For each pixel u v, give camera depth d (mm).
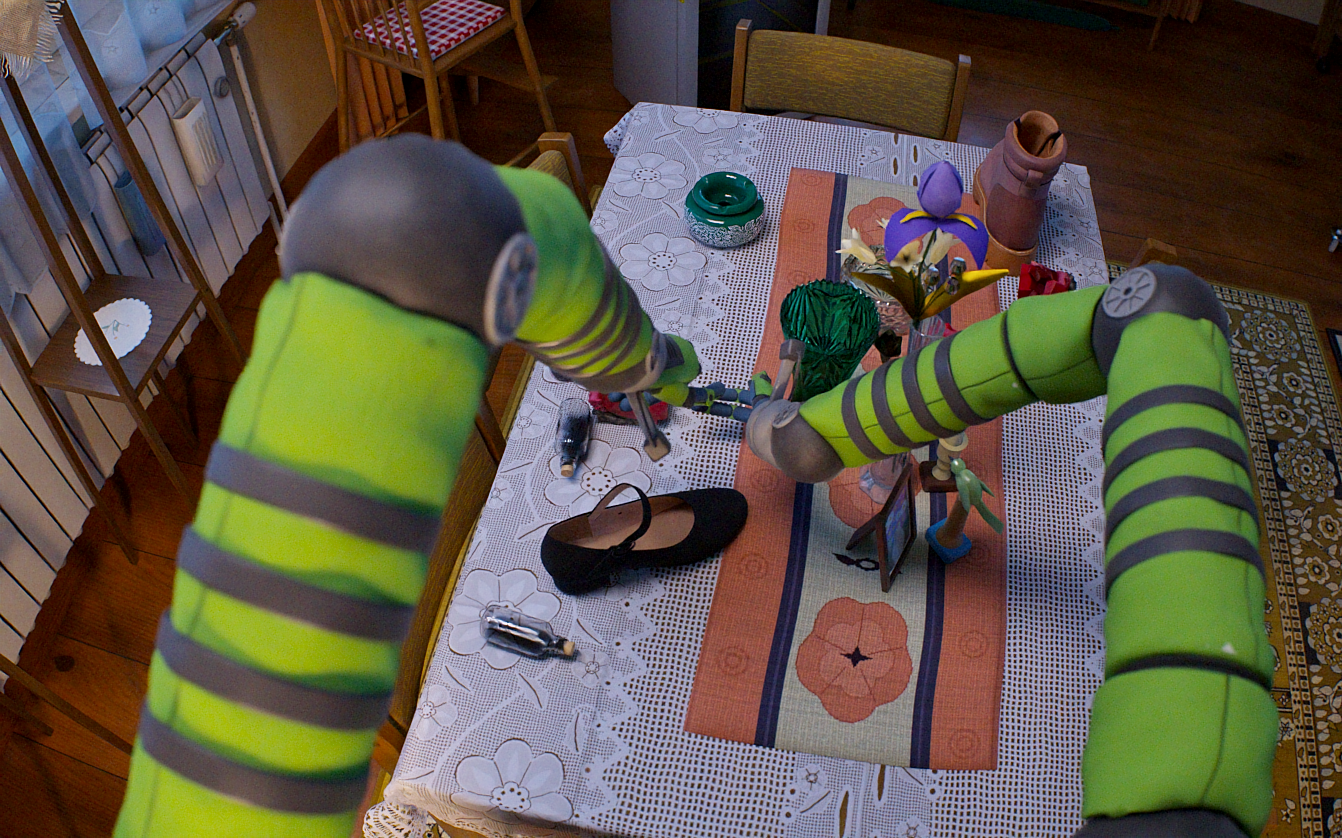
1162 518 496
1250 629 439
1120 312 617
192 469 2084
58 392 1657
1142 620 469
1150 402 552
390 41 2064
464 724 971
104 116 1271
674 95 2660
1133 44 3377
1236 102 3161
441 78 2609
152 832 307
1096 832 410
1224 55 3398
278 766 317
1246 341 2360
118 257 1787
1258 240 2644
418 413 347
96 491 1732
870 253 901
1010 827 899
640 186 1515
